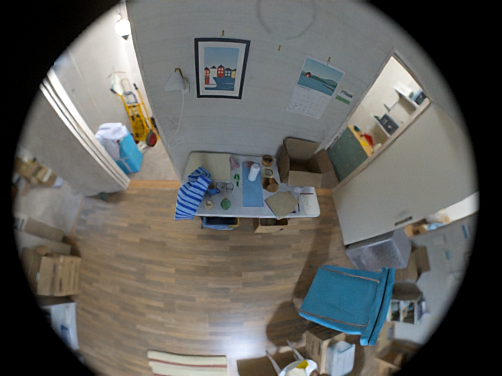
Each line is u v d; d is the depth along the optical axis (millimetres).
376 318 522
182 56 501
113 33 588
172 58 498
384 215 1169
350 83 601
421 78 317
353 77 556
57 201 1314
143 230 1533
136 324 963
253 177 1142
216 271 1478
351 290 900
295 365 671
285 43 458
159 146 2185
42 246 596
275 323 1247
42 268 460
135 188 1768
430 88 333
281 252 1680
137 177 1853
